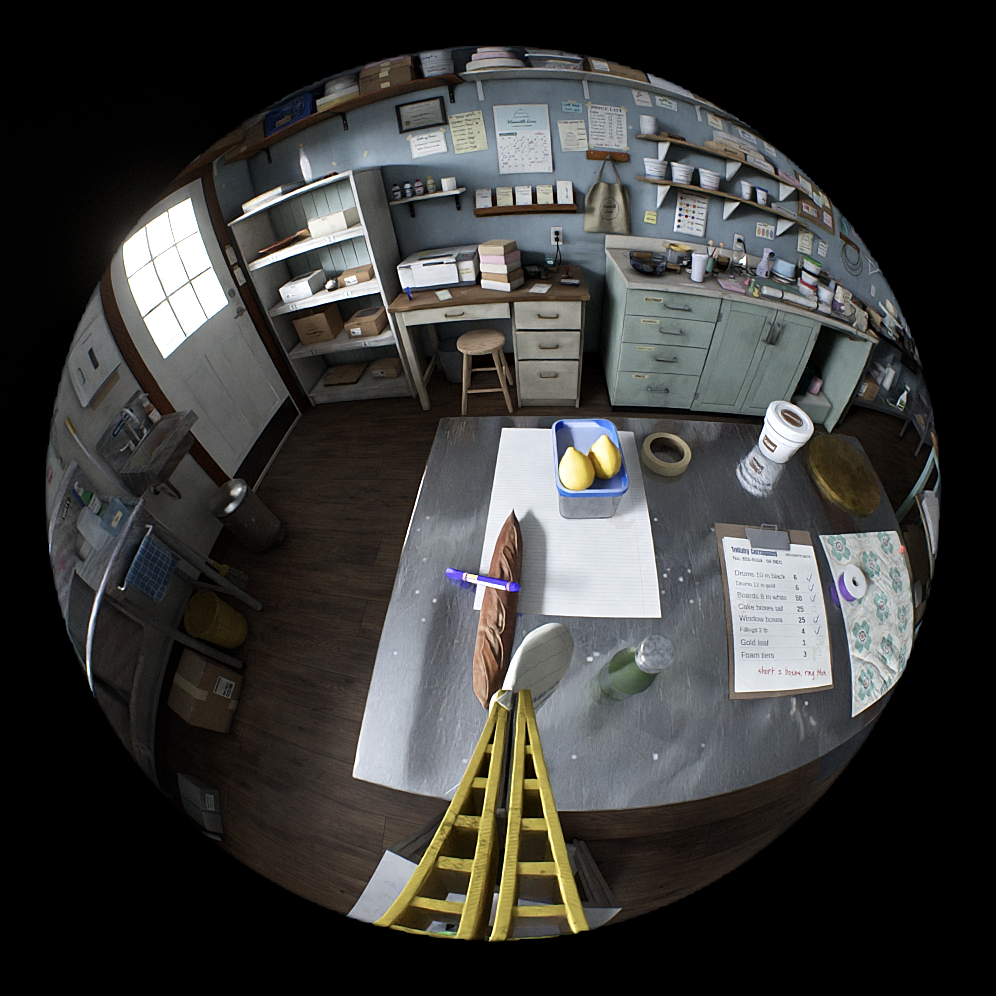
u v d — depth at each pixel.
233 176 1.231
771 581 0.492
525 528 0.625
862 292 1.374
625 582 0.540
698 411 2.028
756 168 0.999
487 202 1.646
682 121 1.011
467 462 0.742
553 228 1.766
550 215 1.707
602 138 1.264
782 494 0.600
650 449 0.712
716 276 1.450
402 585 0.580
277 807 0.919
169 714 1.127
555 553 0.588
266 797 0.943
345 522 1.816
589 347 2.411
